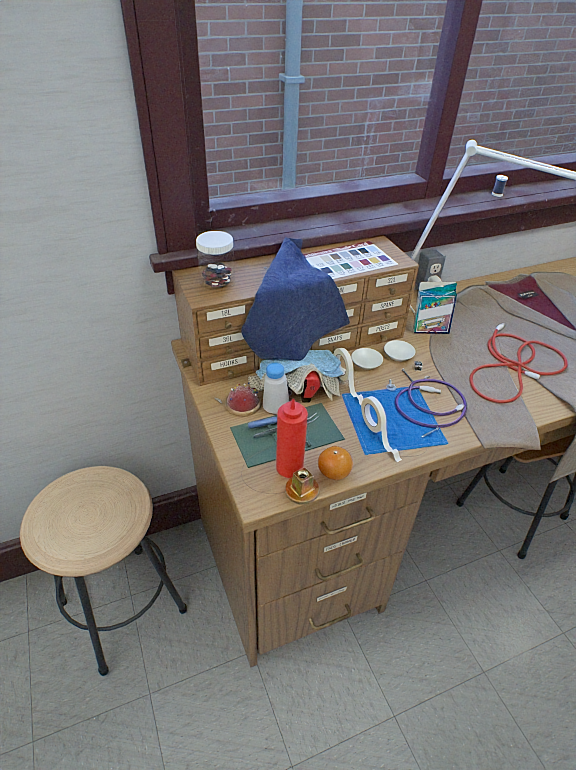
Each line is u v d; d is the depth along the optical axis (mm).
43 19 870
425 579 1744
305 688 1485
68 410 1387
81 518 1302
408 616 1649
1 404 1298
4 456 1401
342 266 1242
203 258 1209
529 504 1985
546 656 1571
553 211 1600
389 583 1480
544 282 1637
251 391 1172
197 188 1218
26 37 876
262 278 1192
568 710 1464
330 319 1234
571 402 1214
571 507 1981
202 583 1709
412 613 1657
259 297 1130
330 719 1429
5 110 927
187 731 1398
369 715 1439
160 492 1740
